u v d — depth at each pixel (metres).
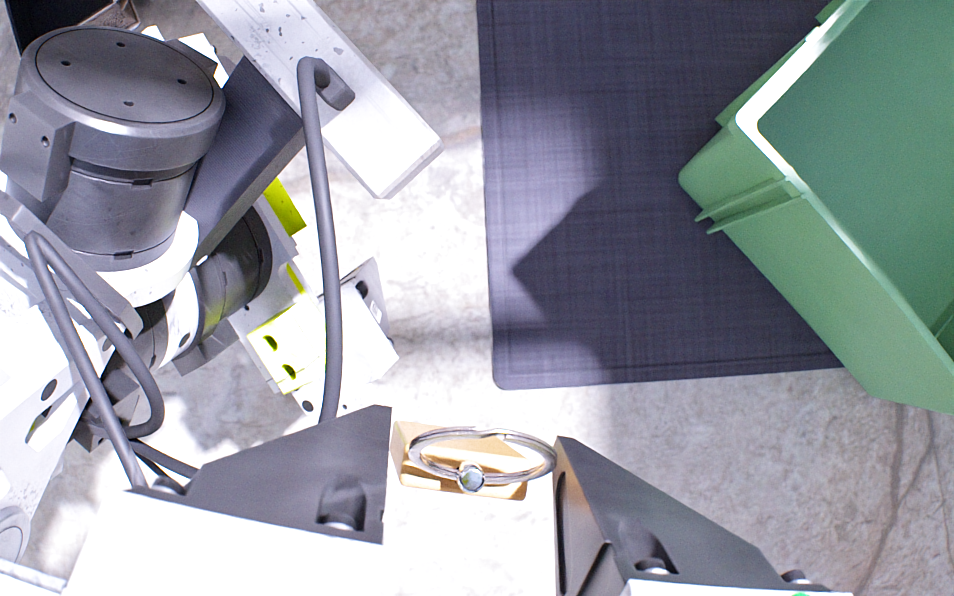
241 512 0.118
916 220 0.489
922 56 0.495
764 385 0.492
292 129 0.232
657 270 0.494
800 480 0.489
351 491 0.137
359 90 0.226
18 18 0.487
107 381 0.249
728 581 0.126
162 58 0.228
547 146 0.499
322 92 0.208
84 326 0.199
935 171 0.491
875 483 0.487
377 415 0.173
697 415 0.492
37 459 0.198
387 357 0.377
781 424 0.491
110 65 0.212
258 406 0.497
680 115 0.499
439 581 0.490
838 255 0.365
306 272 0.500
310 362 0.328
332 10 0.508
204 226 0.258
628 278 0.494
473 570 0.490
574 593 0.145
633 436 0.492
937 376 0.361
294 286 0.344
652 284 0.494
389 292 0.499
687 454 0.491
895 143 0.492
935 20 0.496
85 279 0.193
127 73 0.213
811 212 0.340
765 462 0.490
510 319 0.494
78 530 0.495
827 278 0.400
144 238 0.223
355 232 0.501
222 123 0.240
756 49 0.500
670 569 0.131
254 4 0.224
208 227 0.258
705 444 0.491
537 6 0.503
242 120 0.237
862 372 0.463
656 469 0.491
